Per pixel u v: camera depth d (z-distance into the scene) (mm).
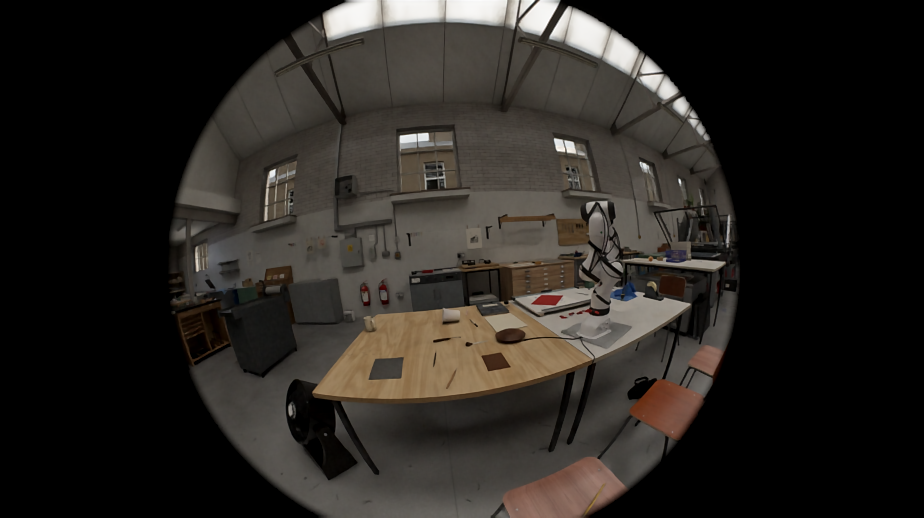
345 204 3967
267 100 2385
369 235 4051
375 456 897
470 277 4313
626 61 2060
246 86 1684
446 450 992
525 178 4275
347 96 3275
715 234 1794
